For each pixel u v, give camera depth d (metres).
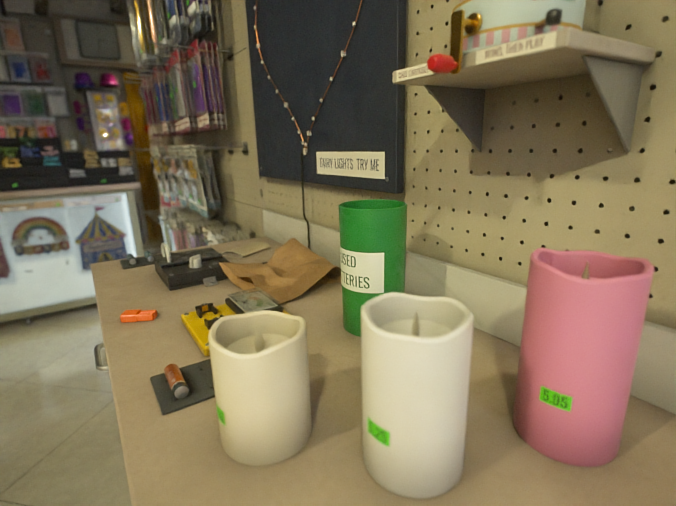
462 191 0.502
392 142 0.566
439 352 0.237
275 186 0.974
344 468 0.294
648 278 0.255
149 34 1.442
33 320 2.776
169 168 1.482
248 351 0.321
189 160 1.130
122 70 3.902
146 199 4.202
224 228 1.211
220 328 0.314
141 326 0.540
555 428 0.289
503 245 0.466
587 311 0.259
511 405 0.358
